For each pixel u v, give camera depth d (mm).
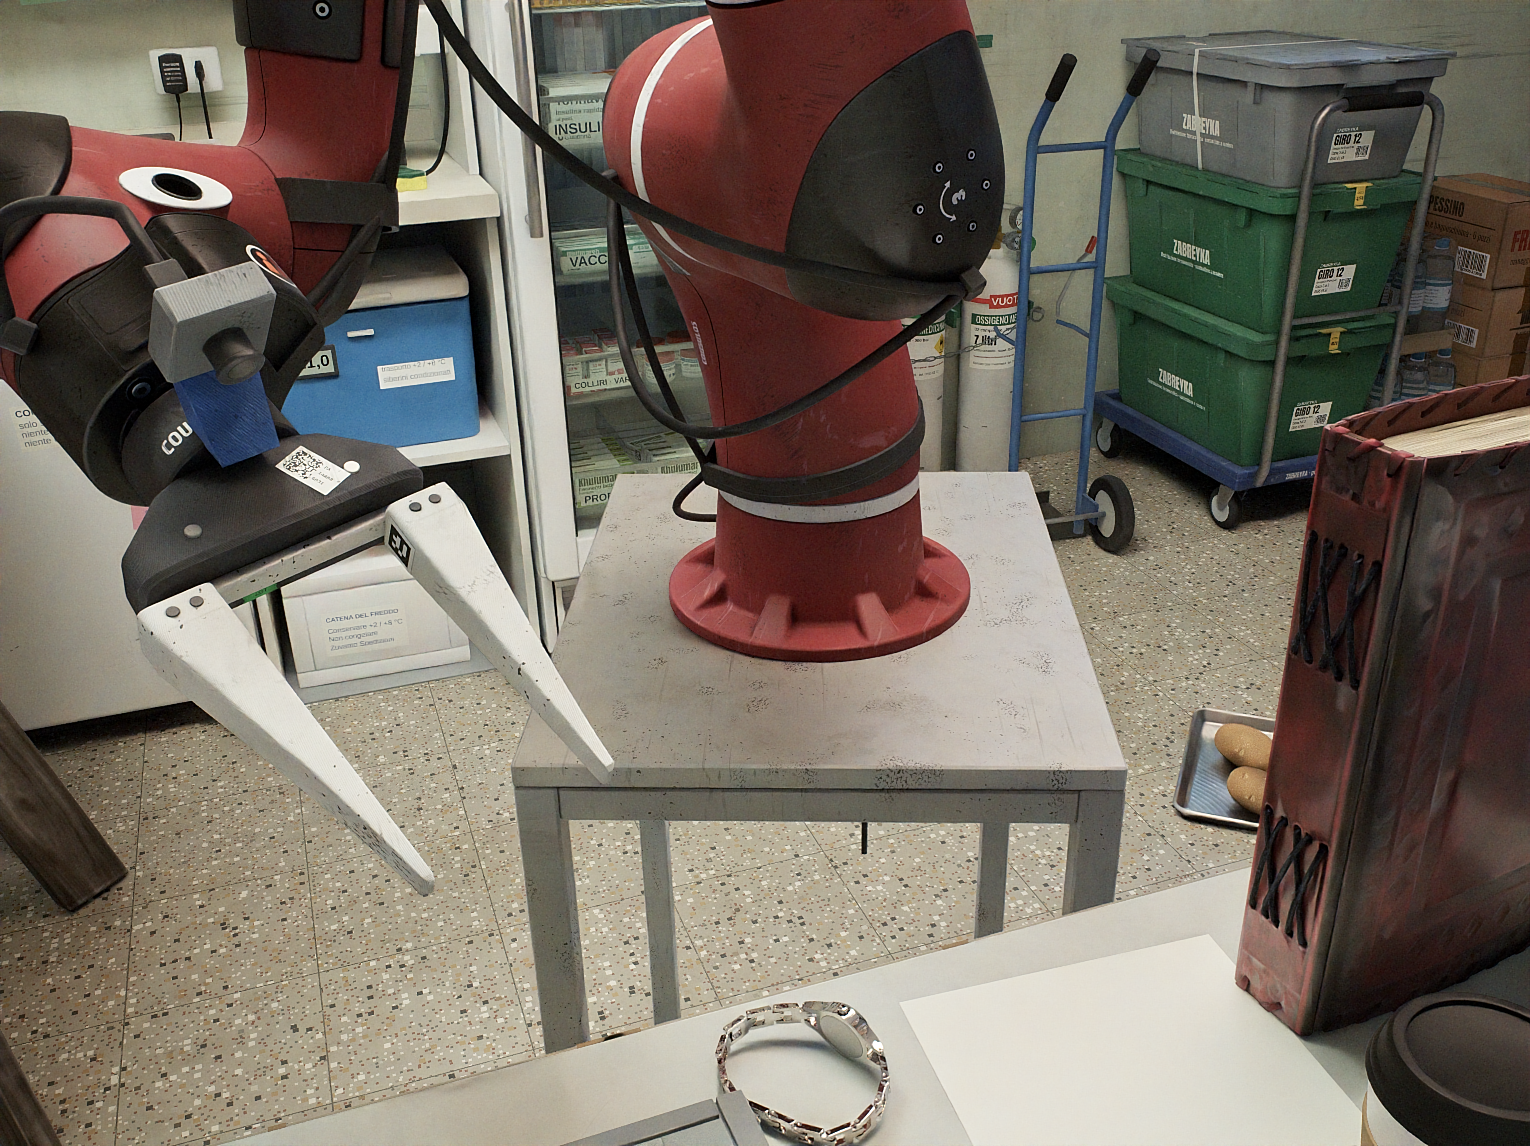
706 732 825
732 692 866
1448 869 561
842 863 2139
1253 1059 566
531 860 828
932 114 602
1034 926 643
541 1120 548
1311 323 3034
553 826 817
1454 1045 429
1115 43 3256
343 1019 1865
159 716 2577
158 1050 1822
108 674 2418
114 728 2543
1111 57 3267
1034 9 3157
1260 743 2300
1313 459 3135
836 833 2207
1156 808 2247
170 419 502
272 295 469
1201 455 3186
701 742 815
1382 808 531
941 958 625
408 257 2562
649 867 1348
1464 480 476
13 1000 1912
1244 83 2871
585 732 477
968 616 949
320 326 548
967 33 609
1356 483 489
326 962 1966
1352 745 516
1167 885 2073
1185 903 655
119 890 2122
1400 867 549
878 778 792
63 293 516
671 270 852
